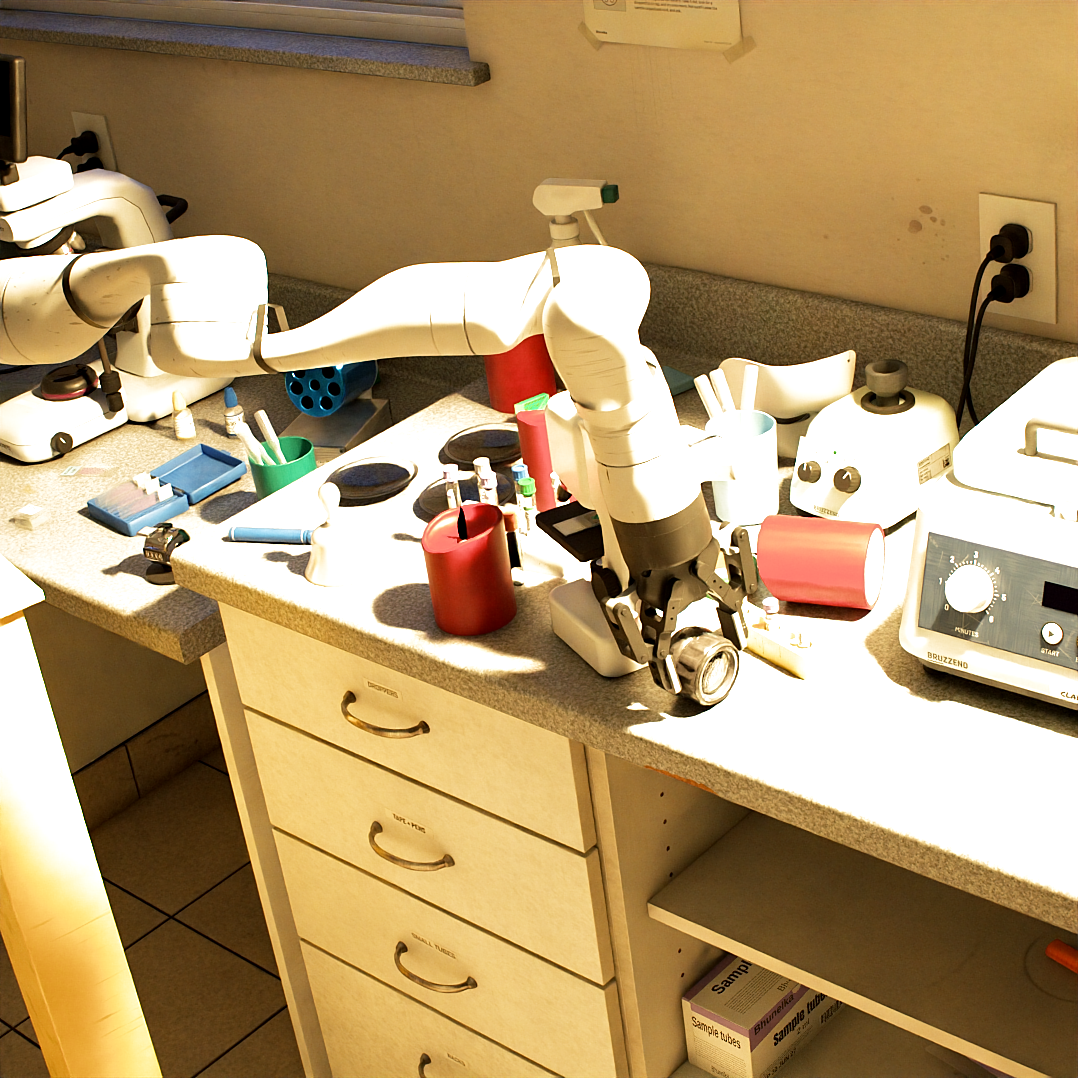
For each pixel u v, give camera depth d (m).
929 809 1.460
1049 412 1.605
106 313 1.599
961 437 1.993
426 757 1.910
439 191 2.456
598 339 1.413
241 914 2.909
